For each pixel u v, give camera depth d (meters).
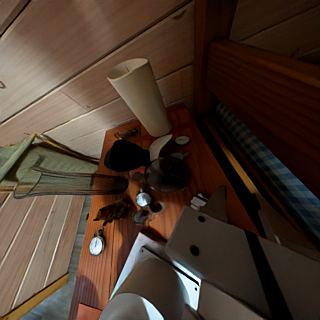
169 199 0.245
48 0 0.190
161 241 0.206
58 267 0.678
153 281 0.139
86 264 0.242
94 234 0.263
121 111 0.458
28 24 0.213
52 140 0.615
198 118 0.467
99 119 0.491
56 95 0.359
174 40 0.258
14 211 0.589
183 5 0.212
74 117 0.463
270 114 0.146
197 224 0.077
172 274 0.158
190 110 0.497
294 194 0.209
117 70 0.205
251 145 0.282
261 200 0.117
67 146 0.701
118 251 0.231
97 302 0.201
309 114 0.106
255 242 0.064
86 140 0.654
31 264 0.584
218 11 0.185
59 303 0.637
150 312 0.111
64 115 0.446
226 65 0.197
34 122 0.467
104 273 0.220
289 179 0.212
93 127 0.542
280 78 0.120
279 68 0.119
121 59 0.283
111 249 0.238
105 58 0.279
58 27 0.220
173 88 0.380
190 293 0.149
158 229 0.223
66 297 0.639
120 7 0.205
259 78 0.144
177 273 0.164
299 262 0.056
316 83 0.095
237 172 0.303
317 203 0.180
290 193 0.215
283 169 0.220
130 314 0.113
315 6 0.233
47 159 0.533
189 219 0.082
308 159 0.120
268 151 0.243
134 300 0.120
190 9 0.216
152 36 0.247
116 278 0.208
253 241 0.064
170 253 0.069
